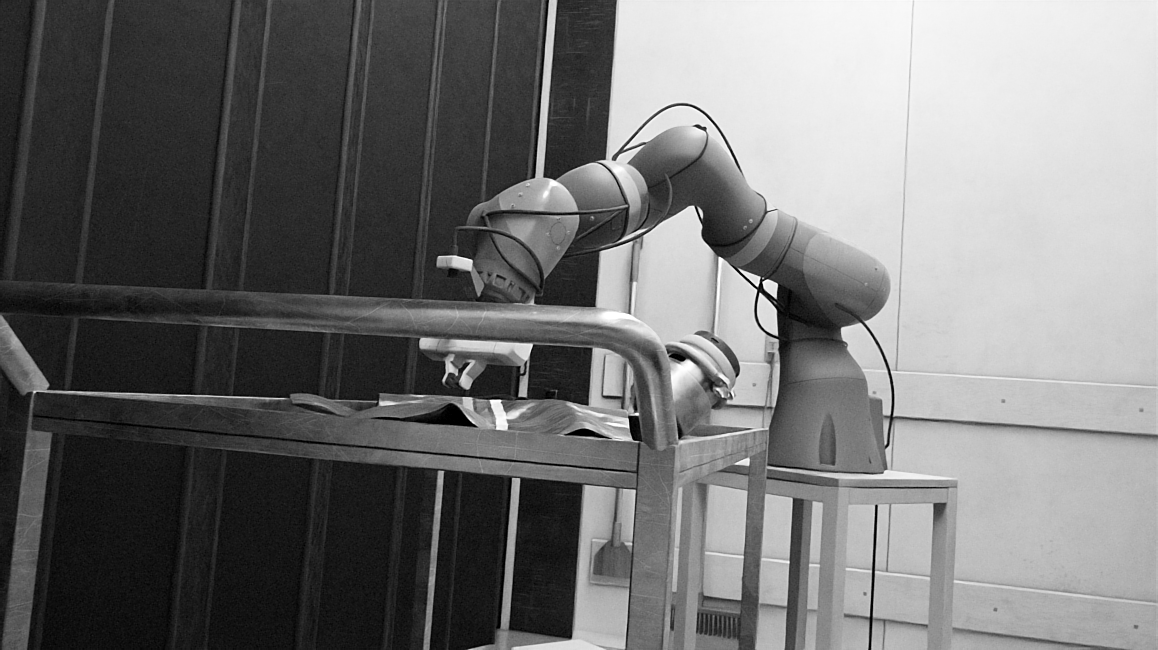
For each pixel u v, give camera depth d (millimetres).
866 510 3329
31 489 767
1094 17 3285
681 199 1681
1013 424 3216
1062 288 3230
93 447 1606
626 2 3749
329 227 2189
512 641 3466
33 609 1518
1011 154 3314
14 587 756
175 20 1715
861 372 1824
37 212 1421
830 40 3520
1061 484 3173
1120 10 3265
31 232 1408
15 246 1351
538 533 3633
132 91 1654
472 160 3028
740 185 1698
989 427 3249
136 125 1660
